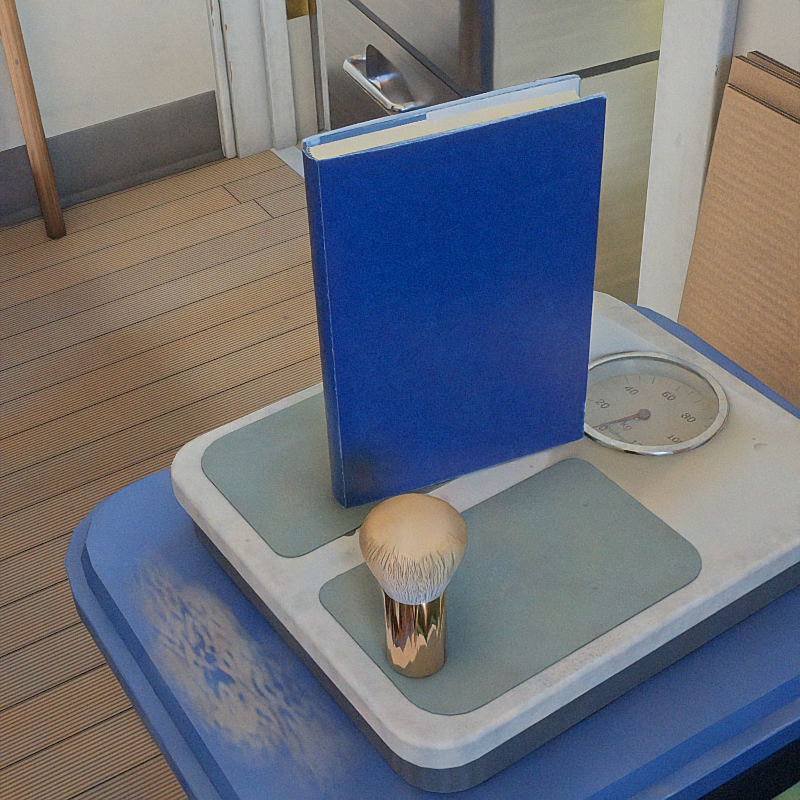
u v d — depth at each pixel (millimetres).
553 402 768
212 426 1445
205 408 1469
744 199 979
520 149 655
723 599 713
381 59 1461
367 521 625
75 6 1674
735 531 738
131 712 1155
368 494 756
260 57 1825
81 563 824
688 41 1006
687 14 996
